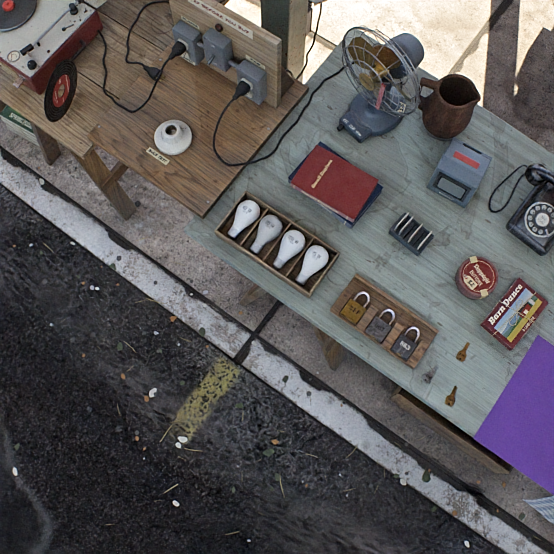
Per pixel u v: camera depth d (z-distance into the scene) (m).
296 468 2.374
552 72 2.805
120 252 2.577
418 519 2.328
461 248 1.788
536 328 1.733
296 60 2.134
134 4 1.986
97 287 2.539
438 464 2.385
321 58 2.804
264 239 1.745
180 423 2.412
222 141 1.837
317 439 2.401
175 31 1.752
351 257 1.779
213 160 1.822
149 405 2.428
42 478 2.354
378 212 1.812
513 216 1.773
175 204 2.627
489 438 1.658
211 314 2.517
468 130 1.880
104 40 1.942
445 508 2.339
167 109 1.863
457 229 1.802
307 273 1.728
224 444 2.394
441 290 1.758
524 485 2.359
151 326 2.503
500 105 2.756
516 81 2.789
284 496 2.347
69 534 2.304
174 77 1.890
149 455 2.381
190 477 2.363
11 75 1.889
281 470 2.372
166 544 2.301
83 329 2.498
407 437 2.405
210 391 2.442
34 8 1.856
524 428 1.664
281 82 1.795
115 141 1.837
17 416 2.411
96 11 1.872
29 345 2.480
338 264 1.774
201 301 2.530
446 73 2.793
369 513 2.334
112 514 2.325
